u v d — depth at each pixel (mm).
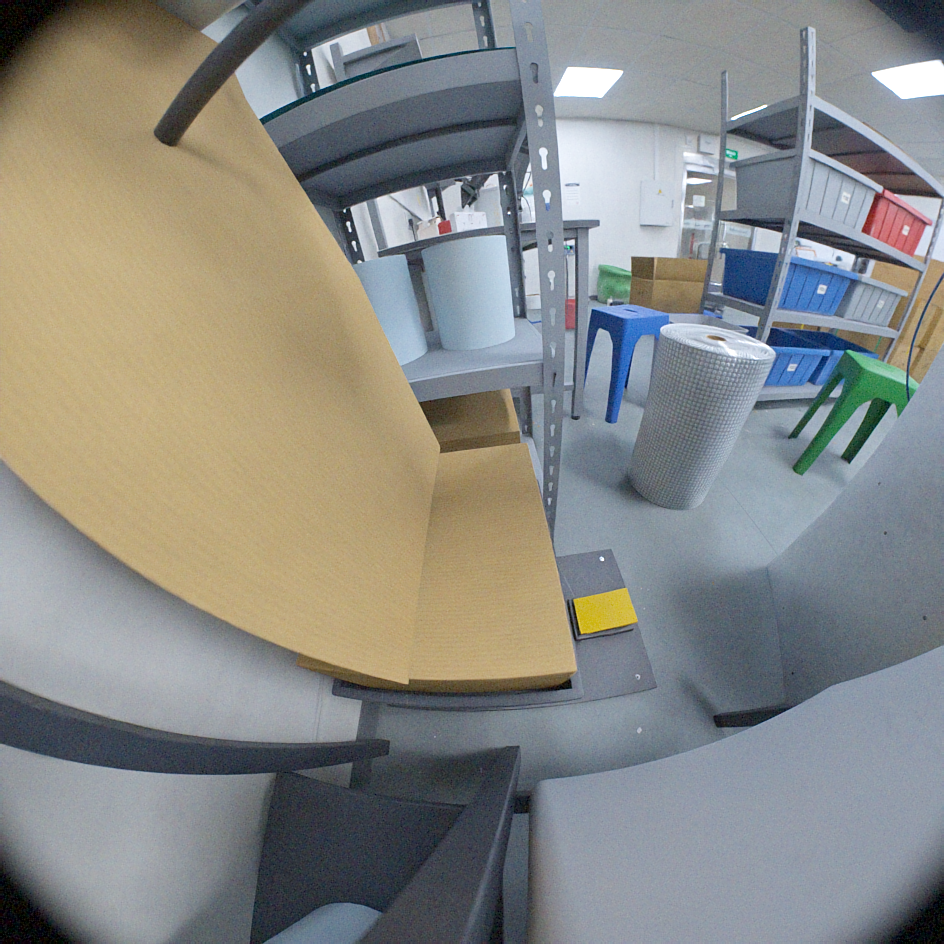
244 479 105
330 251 211
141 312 61
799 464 710
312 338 171
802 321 706
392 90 160
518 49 131
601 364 1654
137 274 58
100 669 89
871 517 247
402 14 190
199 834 88
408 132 273
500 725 429
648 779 136
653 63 939
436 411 686
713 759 131
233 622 82
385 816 164
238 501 100
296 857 120
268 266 133
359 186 437
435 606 238
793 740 95
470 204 962
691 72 918
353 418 208
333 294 204
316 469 156
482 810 116
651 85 1229
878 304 588
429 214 1834
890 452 220
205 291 90
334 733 327
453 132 285
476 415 637
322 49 285
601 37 779
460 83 160
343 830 150
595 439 1066
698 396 519
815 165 347
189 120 54
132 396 59
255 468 113
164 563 63
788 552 460
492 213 1008
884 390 396
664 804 90
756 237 2647
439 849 69
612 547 696
